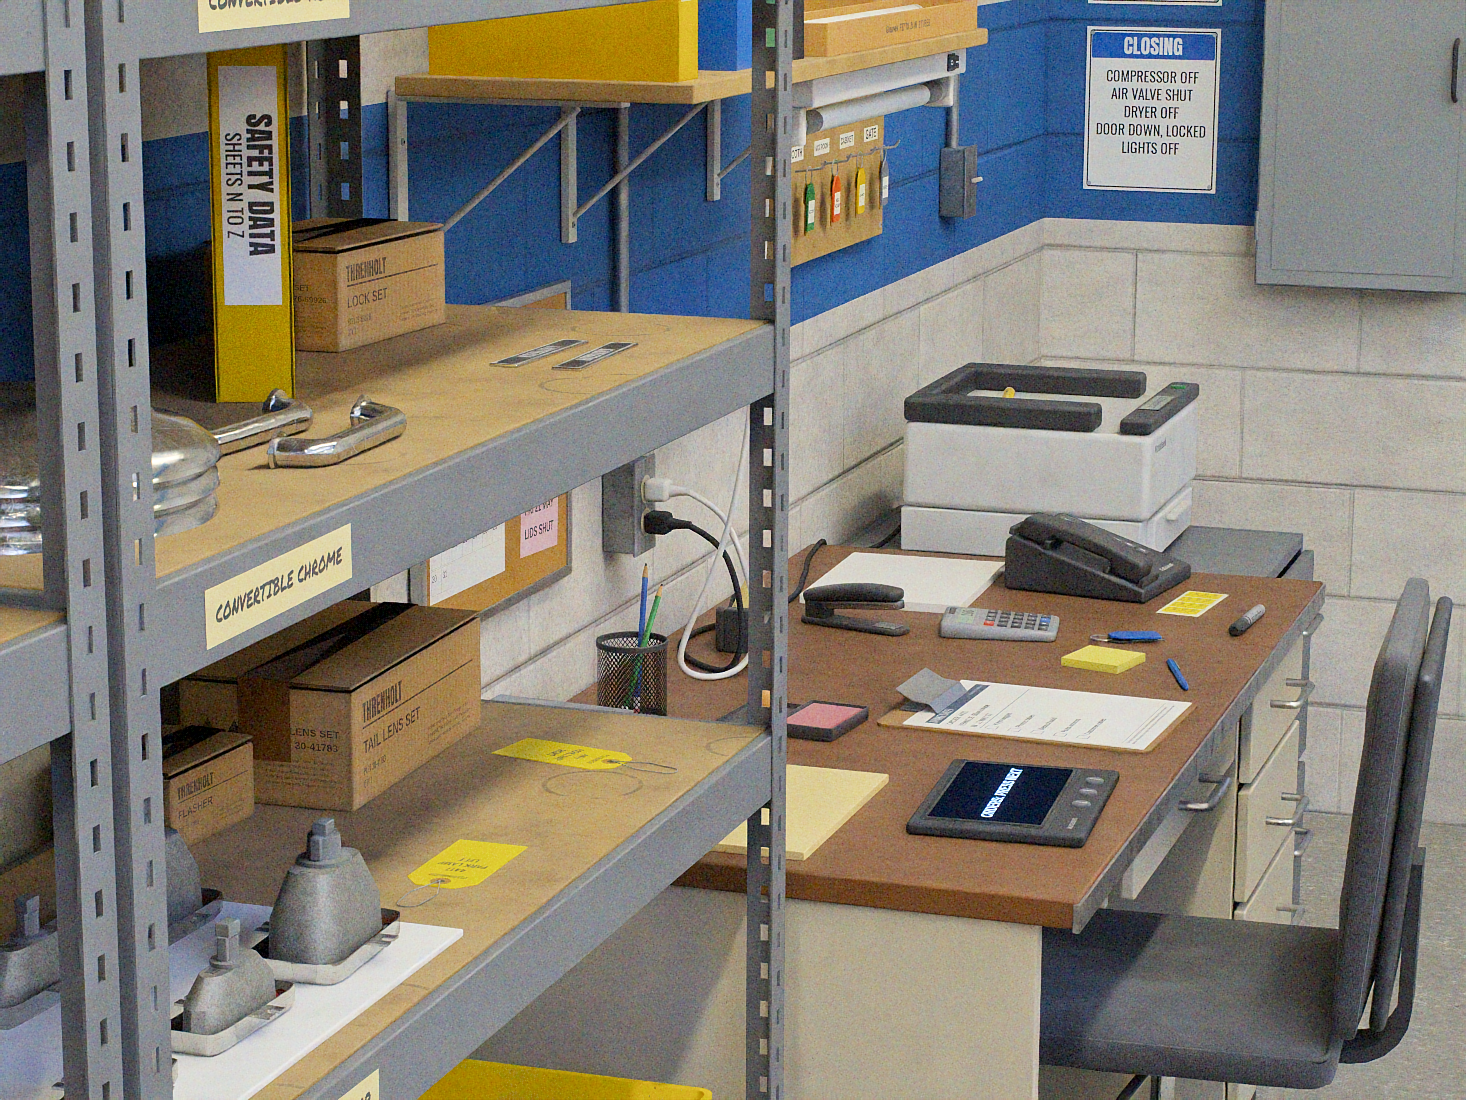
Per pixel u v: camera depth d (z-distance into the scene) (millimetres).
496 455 2345
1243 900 4165
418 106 3324
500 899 2536
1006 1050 3149
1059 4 5857
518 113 3574
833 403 4775
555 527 3725
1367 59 5575
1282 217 5675
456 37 3179
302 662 2816
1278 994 3673
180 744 2706
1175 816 3653
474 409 2480
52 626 1784
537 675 3747
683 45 3117
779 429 2962
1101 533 4356
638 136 3931
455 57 3183
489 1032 2412
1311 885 5578
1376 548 5864
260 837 2693
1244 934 3870
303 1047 2204
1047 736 3641
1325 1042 3563
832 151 4613
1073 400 4872
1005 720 3708
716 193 4179
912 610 4263
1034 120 5816
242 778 2731
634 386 2604
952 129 5238
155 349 2779
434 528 2250
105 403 1819
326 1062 2193
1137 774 3509
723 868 3197
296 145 3070
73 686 1794
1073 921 3087
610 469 2566
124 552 1837
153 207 2820
